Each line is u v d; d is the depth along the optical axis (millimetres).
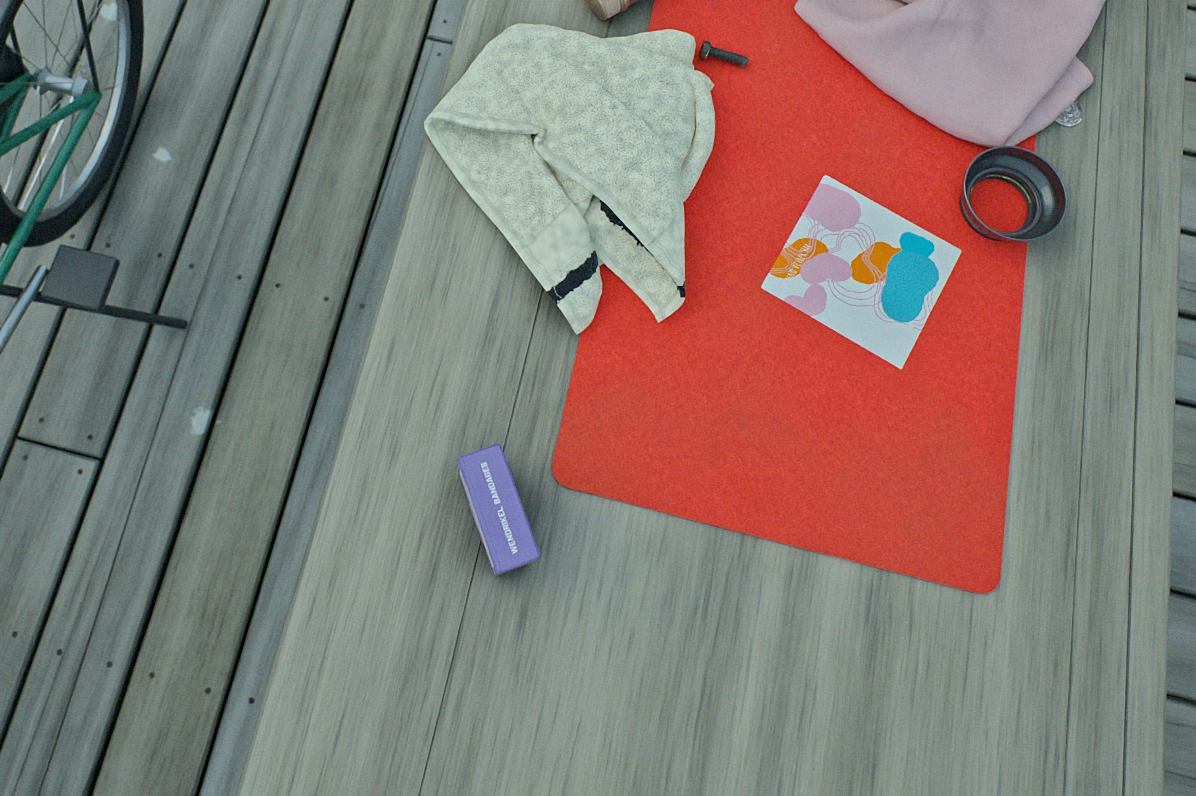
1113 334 855
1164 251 879
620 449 823
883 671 772
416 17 1933
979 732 758
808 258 874
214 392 1703
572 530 805
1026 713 762
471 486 715
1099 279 871
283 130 1857
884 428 828
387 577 794
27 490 1652
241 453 1672
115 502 1646
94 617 1590
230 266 1774
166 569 1647
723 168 902
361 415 835
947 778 749
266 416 1691
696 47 941
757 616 785
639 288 862
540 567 797
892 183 897
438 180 901
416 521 808
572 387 840
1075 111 921
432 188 899
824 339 852
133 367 1721
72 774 1520
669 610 786
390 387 842
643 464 820
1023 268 872
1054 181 869
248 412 1693
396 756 754
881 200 892
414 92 1881
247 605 1596
